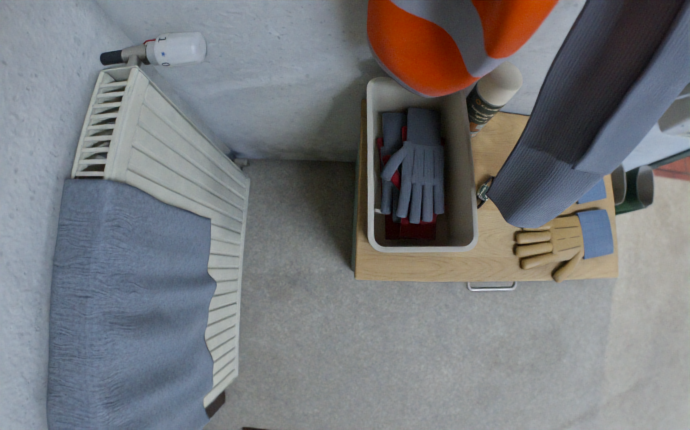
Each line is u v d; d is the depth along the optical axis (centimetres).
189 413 51.4
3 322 24.9
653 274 103.5
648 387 94.4
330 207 107.9
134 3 37.1
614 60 20.9
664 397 93.2
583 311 101.2
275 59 53.9
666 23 15.6
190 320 52.8
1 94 23.9
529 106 63.2
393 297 102.5
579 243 58.3
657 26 16.3
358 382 97.2
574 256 57.9
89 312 29.6
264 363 98.1
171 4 38.5
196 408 54.9
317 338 99.9
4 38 22.8
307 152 103.2
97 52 38.0
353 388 96.8
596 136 24.6
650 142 69.8
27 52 26.1
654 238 106.4
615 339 98.8
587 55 22.9
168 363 46.3
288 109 73.7
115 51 38.8
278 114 76.4
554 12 36.0
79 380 27.7
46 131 31.2
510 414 94.4
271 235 106.0
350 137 89.5
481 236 60.2
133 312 37.7
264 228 106.4
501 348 99.1
